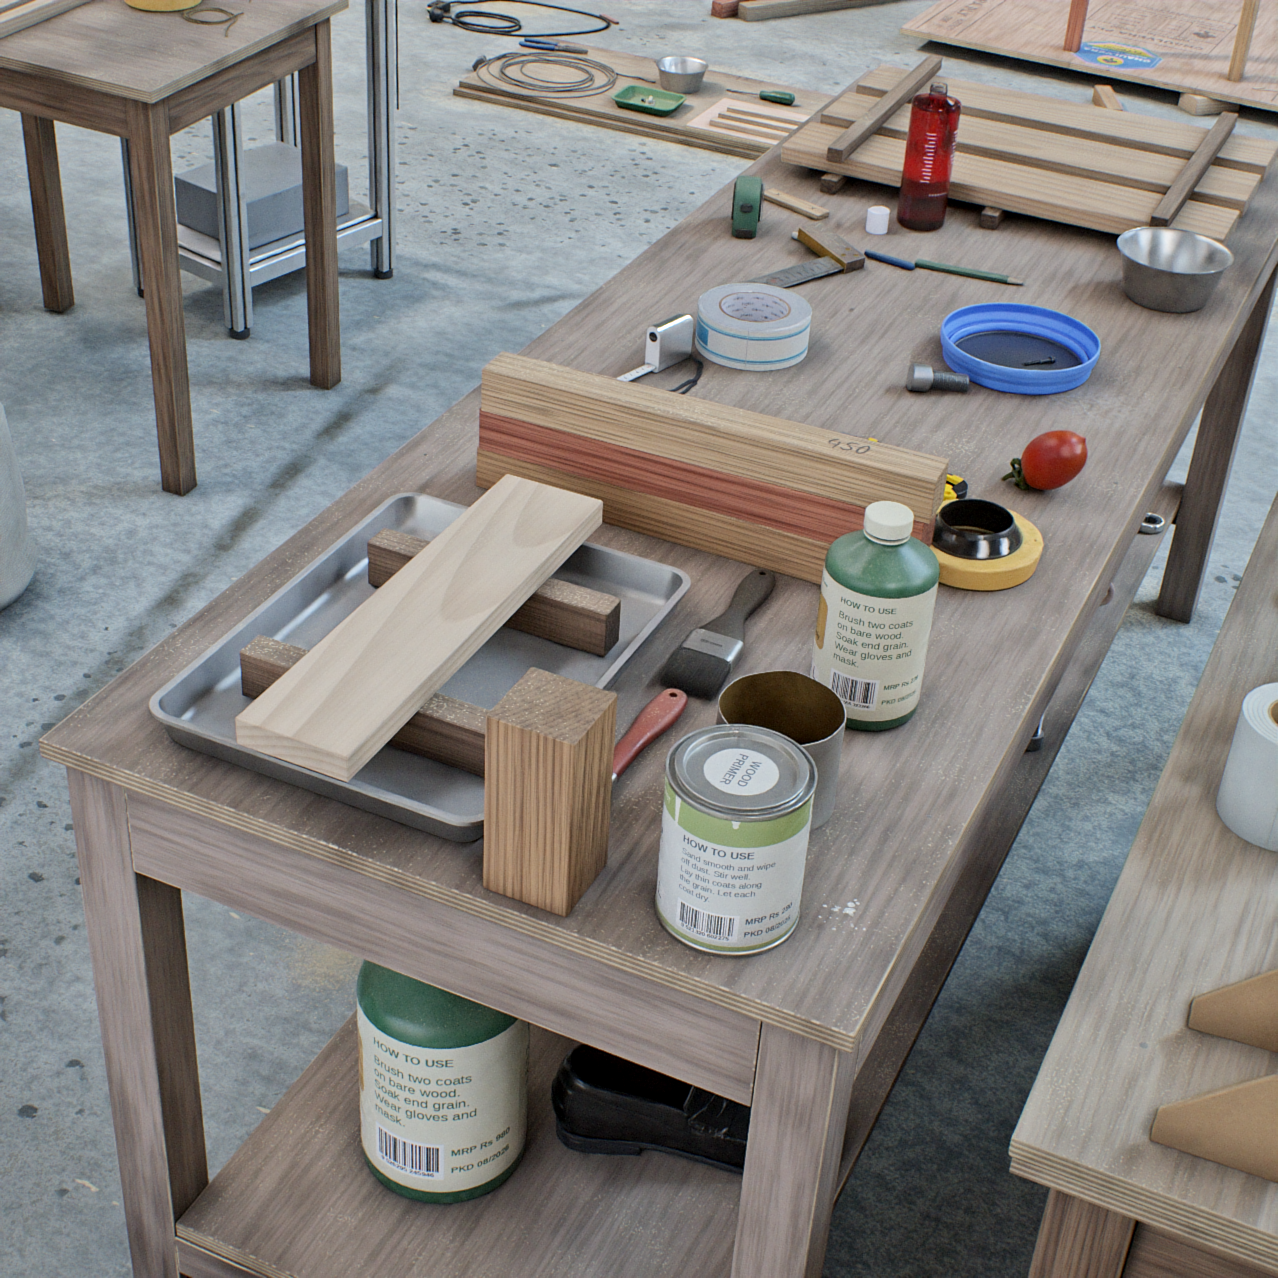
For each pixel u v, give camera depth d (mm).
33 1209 2184
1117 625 2877
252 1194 1942
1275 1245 1301
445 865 1510
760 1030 1440
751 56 5642
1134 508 2026
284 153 4145
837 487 1814
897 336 2331
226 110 3710
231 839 1587
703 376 2217
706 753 1432
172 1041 1805
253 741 1530
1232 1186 1331
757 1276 1576
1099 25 5853
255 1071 2369
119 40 3189
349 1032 2128
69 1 3287
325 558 1795
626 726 1669
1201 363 2316
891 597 1602
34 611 3143
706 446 1847
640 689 1714
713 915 1423
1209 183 2681
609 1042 1514
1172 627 3289
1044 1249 1436
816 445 1813
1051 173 2679
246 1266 1895
